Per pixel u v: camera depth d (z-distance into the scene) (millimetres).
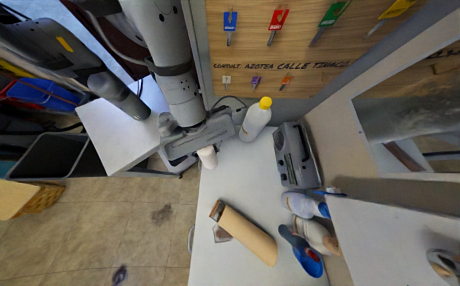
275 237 463
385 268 206
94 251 1167
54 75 1343
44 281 1131
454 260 140
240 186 523
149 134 573
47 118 1635
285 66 312
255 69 323
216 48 279
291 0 211
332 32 250
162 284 1077
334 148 402
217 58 300
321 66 311
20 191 1160
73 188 1347
